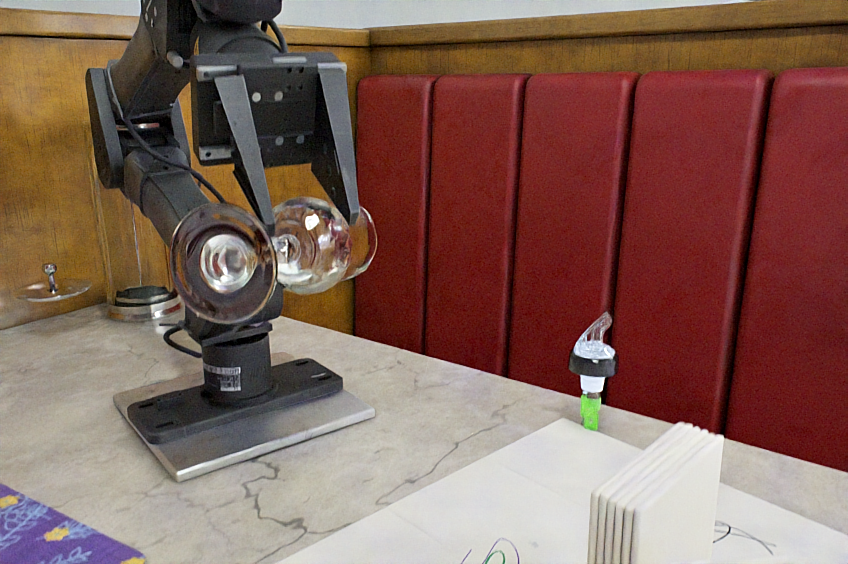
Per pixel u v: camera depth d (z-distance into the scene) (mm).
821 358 943
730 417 1027
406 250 1332
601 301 1115
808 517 520
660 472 340
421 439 633
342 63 502
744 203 971
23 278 939
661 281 1052
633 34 1064
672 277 1041
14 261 927
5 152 898
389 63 1357
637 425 653
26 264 939
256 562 479
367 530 508
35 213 937
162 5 562
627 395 1113
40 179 936
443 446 621
